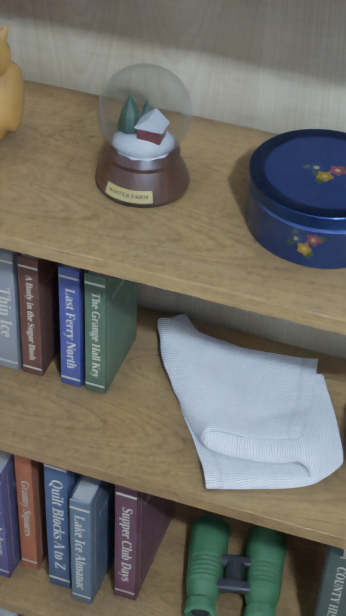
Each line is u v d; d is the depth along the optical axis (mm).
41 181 1298
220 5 1308
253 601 1617
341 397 1505
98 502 1549
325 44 1296
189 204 1278
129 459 1417
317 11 1275
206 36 1337
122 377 1515
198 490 1386
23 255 1404
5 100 1282
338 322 1158
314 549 1732
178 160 1280
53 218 1251
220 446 1405
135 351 1551
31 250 1228
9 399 1479
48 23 1392
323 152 1248
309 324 1171
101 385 1484
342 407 1492
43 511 1642
